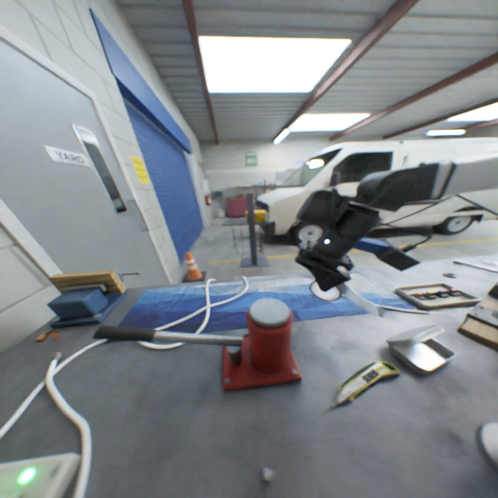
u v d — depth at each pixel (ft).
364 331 1.229
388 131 17.755
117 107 4.009
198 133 15.550
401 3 4.779
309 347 1.128
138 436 0.752
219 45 6.166
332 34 5.976
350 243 0.890
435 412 0.783
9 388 0.969
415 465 0.640
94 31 3.543
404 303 1.489
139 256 4.116
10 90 1.953
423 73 8.404
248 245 10.381
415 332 1.043
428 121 14.939
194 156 13.553
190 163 13.134
